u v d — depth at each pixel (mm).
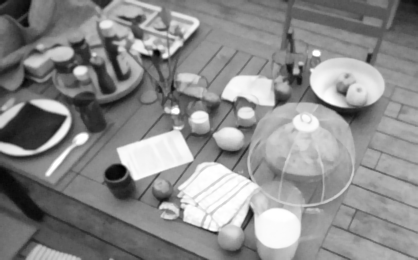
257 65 1498
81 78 1291
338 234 1975
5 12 1465
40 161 1244
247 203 1141
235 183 1168
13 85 1417
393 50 2734
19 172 1224
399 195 2103
